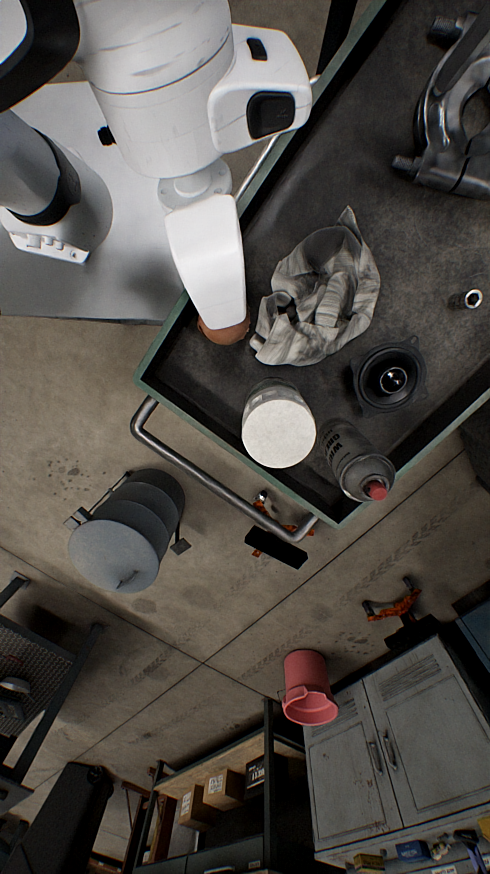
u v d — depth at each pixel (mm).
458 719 1286
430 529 1462
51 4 102
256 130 172
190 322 447
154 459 1443
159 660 2070
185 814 2239
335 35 553
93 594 1860
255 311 434
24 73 121
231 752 2089
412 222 374
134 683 2218
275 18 815
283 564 1626
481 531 1442
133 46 124
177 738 2507
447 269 391
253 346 427
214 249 204
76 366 1297
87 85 449
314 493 539
